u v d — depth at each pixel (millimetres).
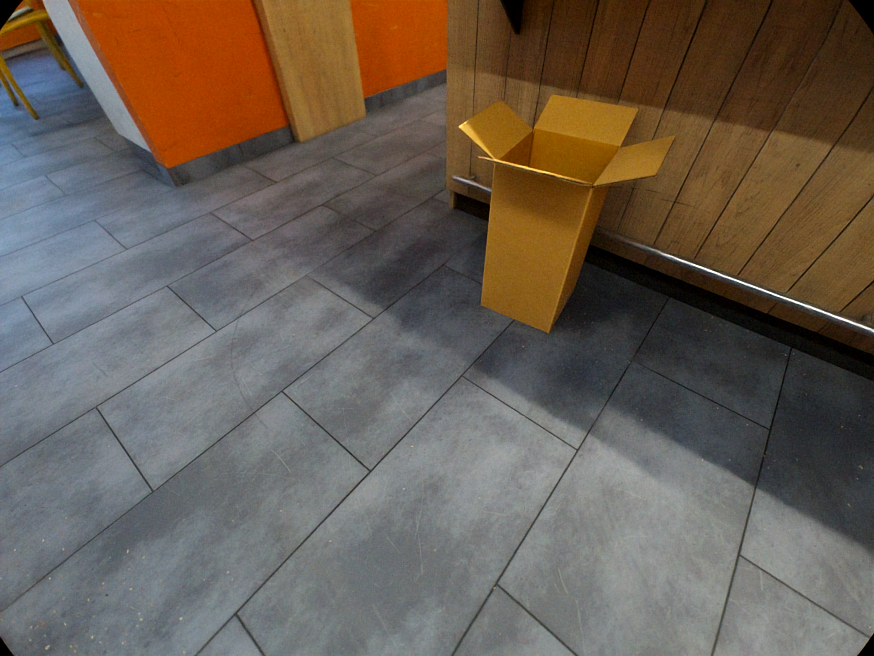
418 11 2060
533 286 907
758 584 611
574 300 1065
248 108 1632
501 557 643
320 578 627
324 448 782
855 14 549
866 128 625
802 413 816
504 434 796
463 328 1000
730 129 741
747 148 741
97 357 953
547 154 882
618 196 957
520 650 561
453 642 568
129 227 1358
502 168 753
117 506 709
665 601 598
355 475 743
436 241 1265
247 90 1596
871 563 624
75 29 1304
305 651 564
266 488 728
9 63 3162
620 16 748
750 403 835
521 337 976
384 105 2174
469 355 940
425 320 1022
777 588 606
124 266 1204
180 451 781
